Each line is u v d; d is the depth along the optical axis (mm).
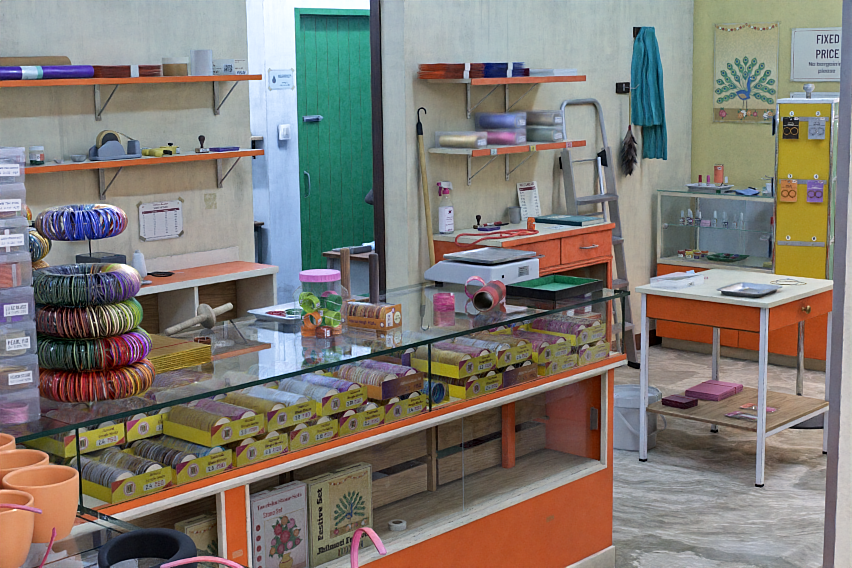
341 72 8609
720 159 8083
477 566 4023
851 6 2242
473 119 6671
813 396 6835
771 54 7762
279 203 8242
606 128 7523
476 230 6630
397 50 6287
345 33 8601
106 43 5058
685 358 7748
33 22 4822
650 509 5159
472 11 6585
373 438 3565
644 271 7957
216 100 5460
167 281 5110
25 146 4848
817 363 7390
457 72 6257
